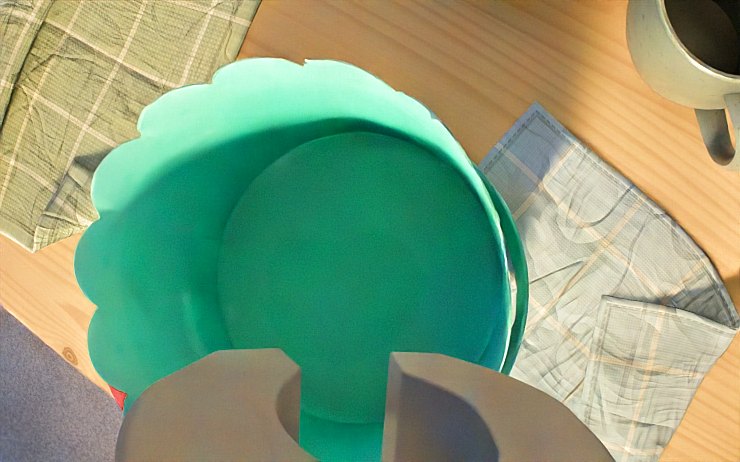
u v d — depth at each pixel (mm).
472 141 386
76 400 1343
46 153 439
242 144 367
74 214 421
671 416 356
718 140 331
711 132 335
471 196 379
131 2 424
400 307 385
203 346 374
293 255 400
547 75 377
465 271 378
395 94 279
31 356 1362
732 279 359
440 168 384
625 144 370
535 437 101
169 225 361
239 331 408
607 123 372
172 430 97
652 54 301
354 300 391
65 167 436
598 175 372
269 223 405
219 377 125
